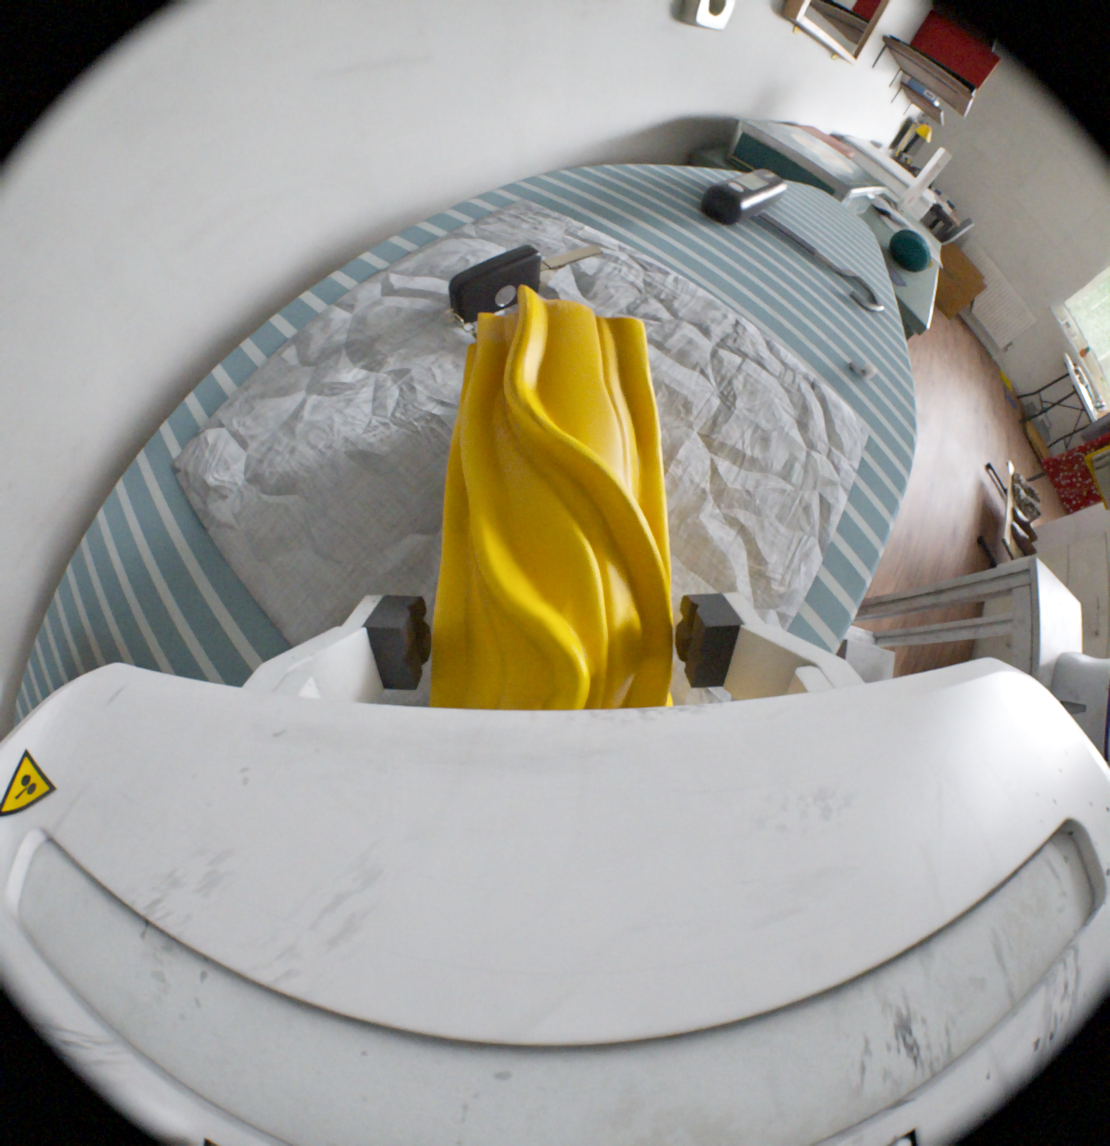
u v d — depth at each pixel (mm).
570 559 91
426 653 97
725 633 82
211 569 135
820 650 69
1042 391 1532
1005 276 1195
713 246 206
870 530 173
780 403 180
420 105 145
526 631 85
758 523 164
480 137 204
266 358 157
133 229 79
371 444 153
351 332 163
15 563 109
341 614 138
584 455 90
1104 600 512
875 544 172
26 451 92
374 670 84
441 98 148
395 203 217
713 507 163
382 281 171
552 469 96
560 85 184
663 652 99
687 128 318
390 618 83
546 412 100
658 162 363
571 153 277
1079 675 236
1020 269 1045
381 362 161
